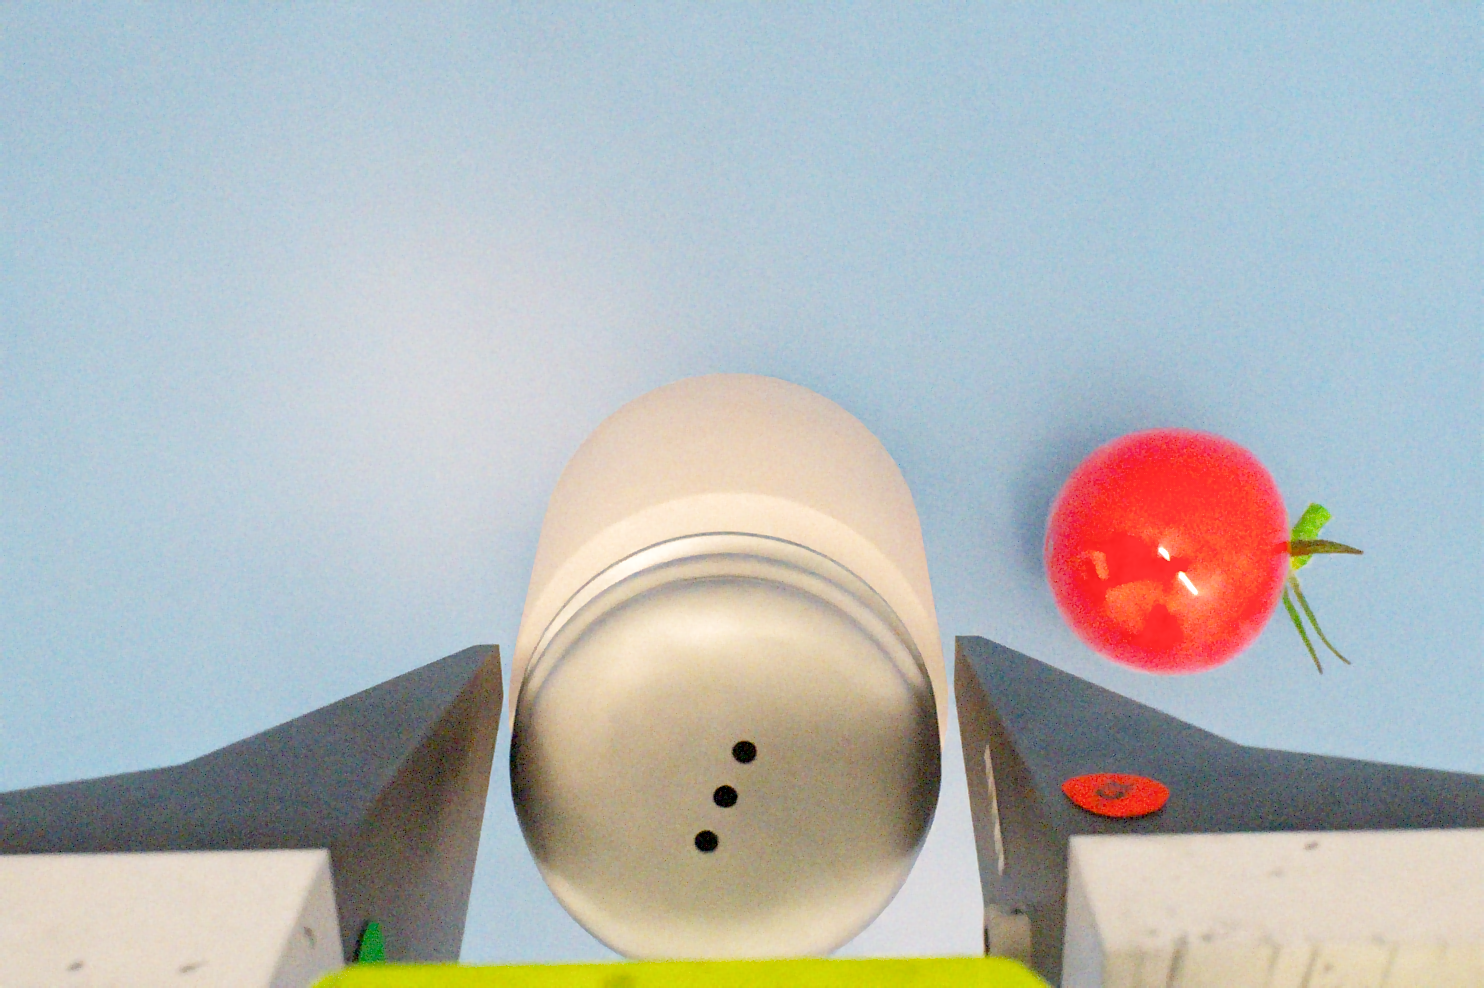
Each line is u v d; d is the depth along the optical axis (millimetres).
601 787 139
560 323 308
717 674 138
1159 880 96
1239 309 311
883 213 309
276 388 308
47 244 306
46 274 306
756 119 308
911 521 211
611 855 140
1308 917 93
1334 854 98
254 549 309
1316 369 312
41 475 308
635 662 138
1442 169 311
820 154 308
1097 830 105
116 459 308
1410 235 311
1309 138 310
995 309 310
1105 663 314
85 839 107
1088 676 314
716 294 309
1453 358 312
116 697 310
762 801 140
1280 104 310
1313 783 111
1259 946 90
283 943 92
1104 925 92
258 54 305
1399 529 314
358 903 107
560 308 308
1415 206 311
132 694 310
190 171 306
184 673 310
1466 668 315
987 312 310
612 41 306
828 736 139
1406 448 313
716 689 138
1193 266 311
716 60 307
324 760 122
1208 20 308
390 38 305
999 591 313
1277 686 315
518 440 309
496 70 306
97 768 310
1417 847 99
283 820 108
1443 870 97
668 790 140
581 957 314
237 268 307
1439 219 311
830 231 309
